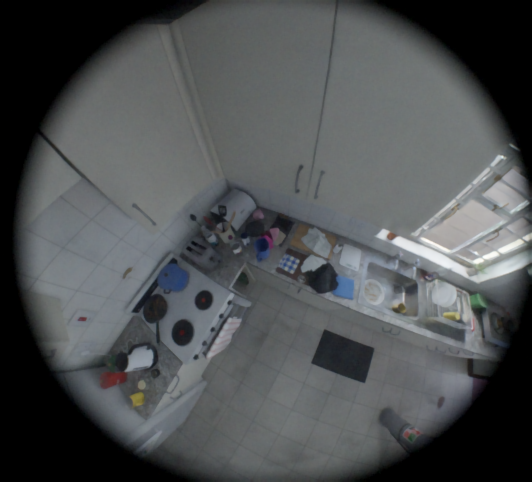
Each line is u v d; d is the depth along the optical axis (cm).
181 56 28.2
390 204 44.2
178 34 21.9
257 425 89.2
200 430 81.8
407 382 98.9
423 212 38.5
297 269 100.7
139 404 42.0
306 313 159.9
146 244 77.5
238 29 19.8
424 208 37.3
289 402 103.4
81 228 40.5
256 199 132.4
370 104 25.2
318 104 31.0
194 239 95.4
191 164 59.3
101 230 49.6
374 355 124.0
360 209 53.3
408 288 95.9
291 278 96.9
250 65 27.6
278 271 100.2
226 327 89.1
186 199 65.5
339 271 98.6
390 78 18.6
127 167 35.2
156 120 36.1
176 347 69.2
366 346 131.0
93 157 24.7
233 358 131.0
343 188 49.9
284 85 29.9
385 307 93.9
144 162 39.8
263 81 30.7
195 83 36.4
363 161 38.2
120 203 37.5
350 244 111.7
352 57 18.7
